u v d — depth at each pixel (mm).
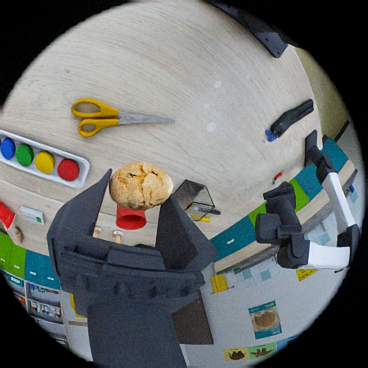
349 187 894
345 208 227
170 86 220
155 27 131
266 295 1606
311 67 522
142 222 368
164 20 121
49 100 170
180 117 271
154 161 341
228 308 1992
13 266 1083
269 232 291
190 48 169
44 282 1403
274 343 981
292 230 273
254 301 1708
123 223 363
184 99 244
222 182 451
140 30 130
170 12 108
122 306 59
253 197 571
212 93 241
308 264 207
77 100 190
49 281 1482
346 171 832
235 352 1361
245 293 1892
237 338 1540
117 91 206
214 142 332
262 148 372
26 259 1376
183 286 75
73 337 1205
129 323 52
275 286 1561
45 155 231
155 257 74
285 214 304
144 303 66
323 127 1059
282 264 263
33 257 1506
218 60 189
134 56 166
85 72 162
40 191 315
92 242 59
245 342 1383
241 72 208
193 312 2311
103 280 56
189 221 119
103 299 57
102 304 59
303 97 245
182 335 2172
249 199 575
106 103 217
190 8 102
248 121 299
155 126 276
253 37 143
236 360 1210
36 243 538
